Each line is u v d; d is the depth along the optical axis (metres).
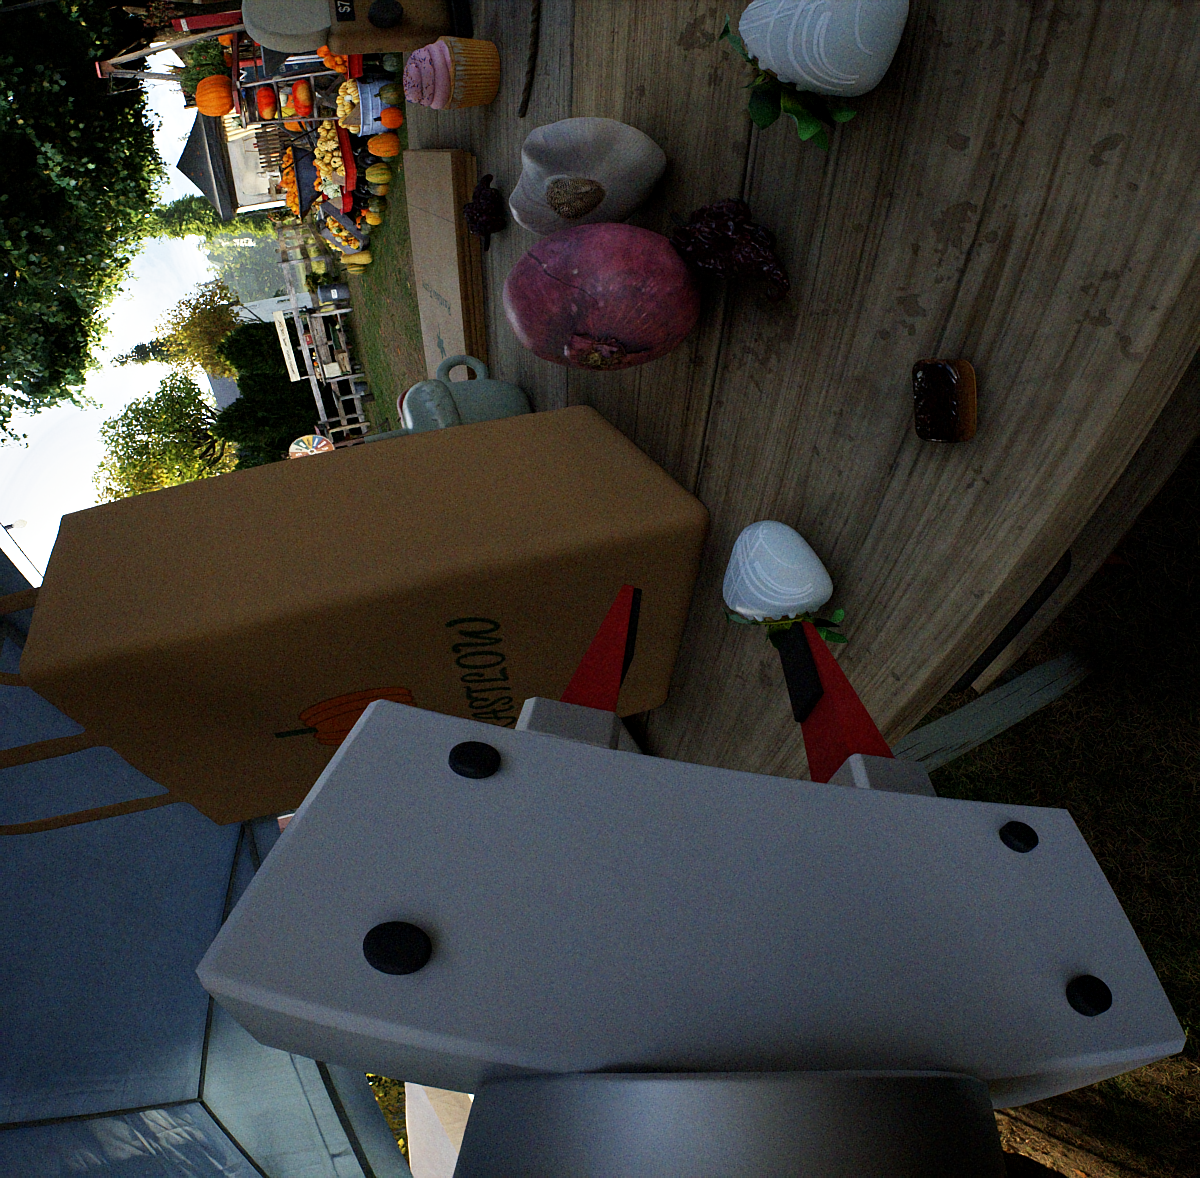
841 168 0.148
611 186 0.212
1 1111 0.976
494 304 0.476
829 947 0.056
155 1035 1.868
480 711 0.346
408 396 0.447
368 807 0.064
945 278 0.138
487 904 0.056
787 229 0.179
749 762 0.342
